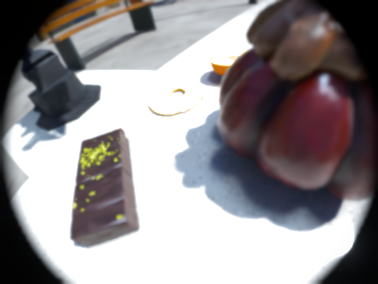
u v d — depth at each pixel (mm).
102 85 513
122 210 110
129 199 124
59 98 386
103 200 117
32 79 346
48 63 368
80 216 111
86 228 104
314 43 59
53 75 388
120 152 148
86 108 417
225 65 214
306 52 61
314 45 60
